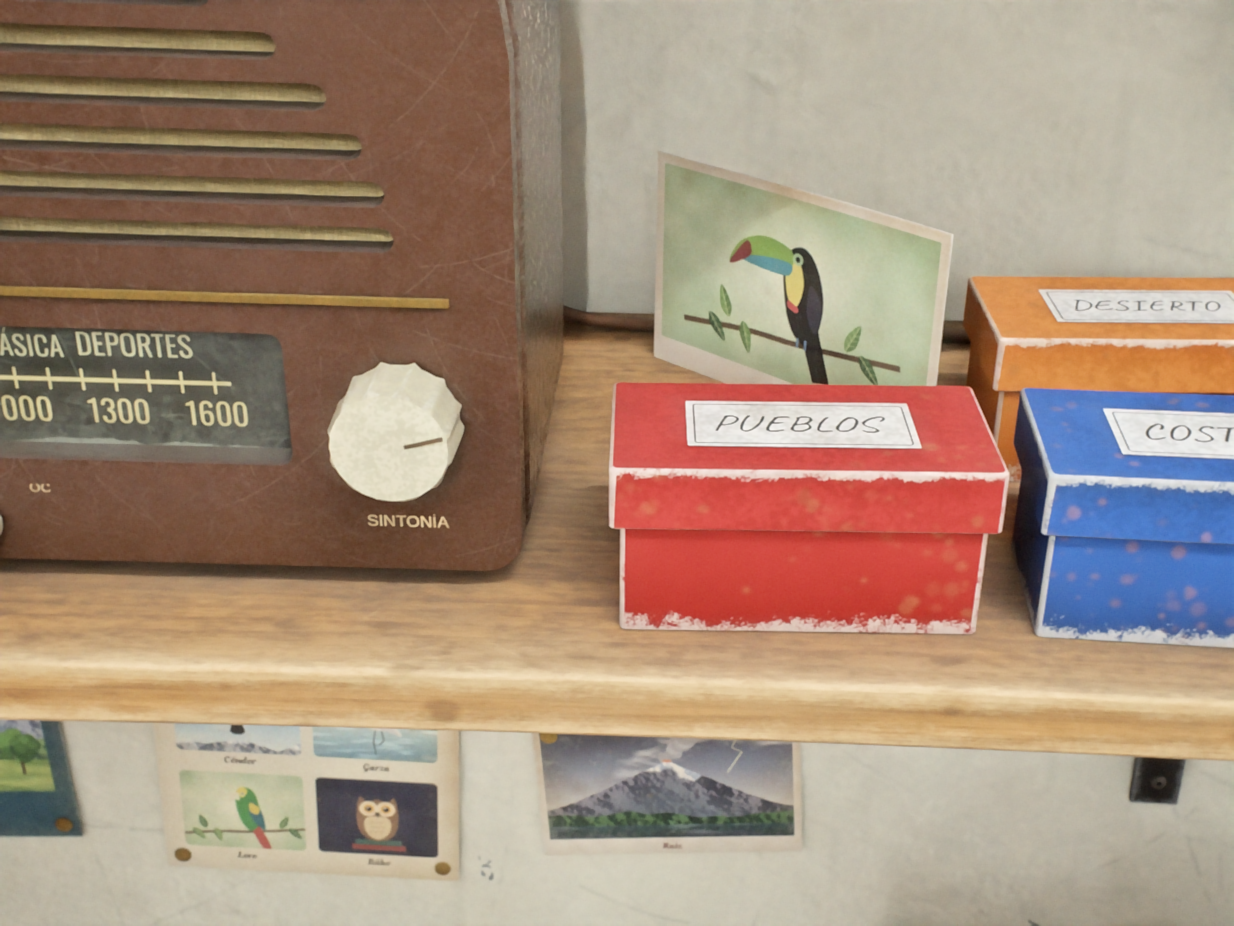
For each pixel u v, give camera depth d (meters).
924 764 0.862
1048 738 0.481
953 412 0.509
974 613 0.497
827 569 0.490
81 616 0.506
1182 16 0.677
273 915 0.931
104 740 0.877
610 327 0.719
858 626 0.500
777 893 0.909
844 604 0.496
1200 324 0.577
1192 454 0.483
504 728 0.488
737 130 0.706
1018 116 0.698
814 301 0.621
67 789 0.889
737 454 0.480
